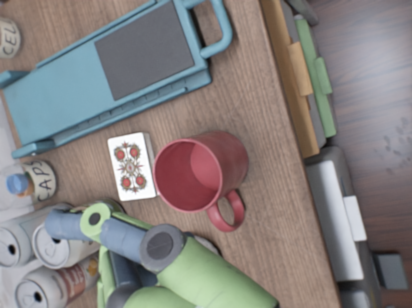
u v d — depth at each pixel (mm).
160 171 447
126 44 484
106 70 501
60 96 540
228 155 433
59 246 479
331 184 871
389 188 1248
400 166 1227
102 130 573
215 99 498
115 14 536
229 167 426
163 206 552
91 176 594
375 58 1209
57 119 548
